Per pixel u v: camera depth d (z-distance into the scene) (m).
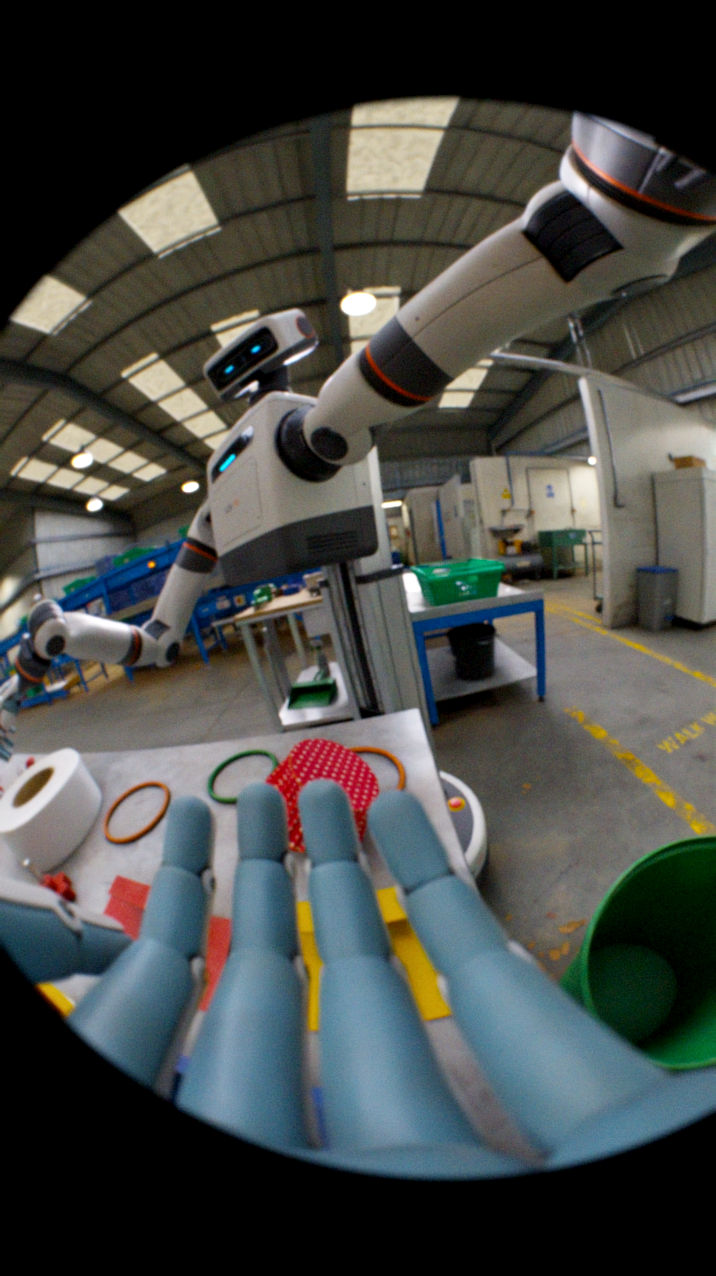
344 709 1.540
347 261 2.319
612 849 0.774
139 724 1.842
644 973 0.349
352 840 0.059
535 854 0.833
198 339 2.703
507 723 1.591
